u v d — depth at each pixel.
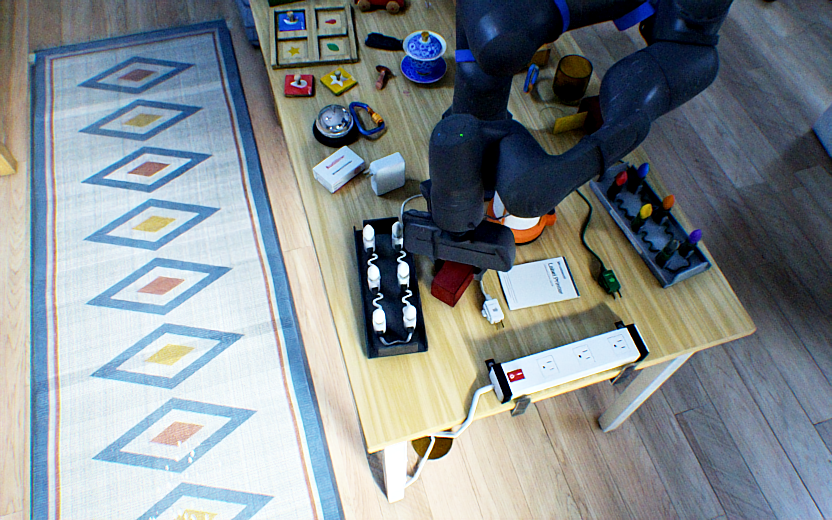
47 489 1.656
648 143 2.364
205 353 1.866
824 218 2.210
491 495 1.690
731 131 2.411
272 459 1.715
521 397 1.066
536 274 1.187
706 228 2.171
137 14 2.640
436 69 1.455
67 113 2.335
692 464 1.751
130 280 1.984
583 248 1.226
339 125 1.308
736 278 2.070
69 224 2.084
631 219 1.260
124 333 1.890
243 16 2.433
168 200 2.148
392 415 1.042
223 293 1.971
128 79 2.435
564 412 1.815
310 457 1.721
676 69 0.948
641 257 1.216
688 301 1.173
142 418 1.761
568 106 1.423
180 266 2.015
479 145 0.924
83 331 1.889
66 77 2.431
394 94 1.424
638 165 1.340
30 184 2.168
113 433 1.737
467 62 1.142
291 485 1.682
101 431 1.739
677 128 2.410
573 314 1.150
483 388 1.060
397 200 1.270
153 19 2.627
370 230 1.136
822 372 1.908
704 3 0.931
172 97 2.395
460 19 1.101
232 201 2.154
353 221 1.240
